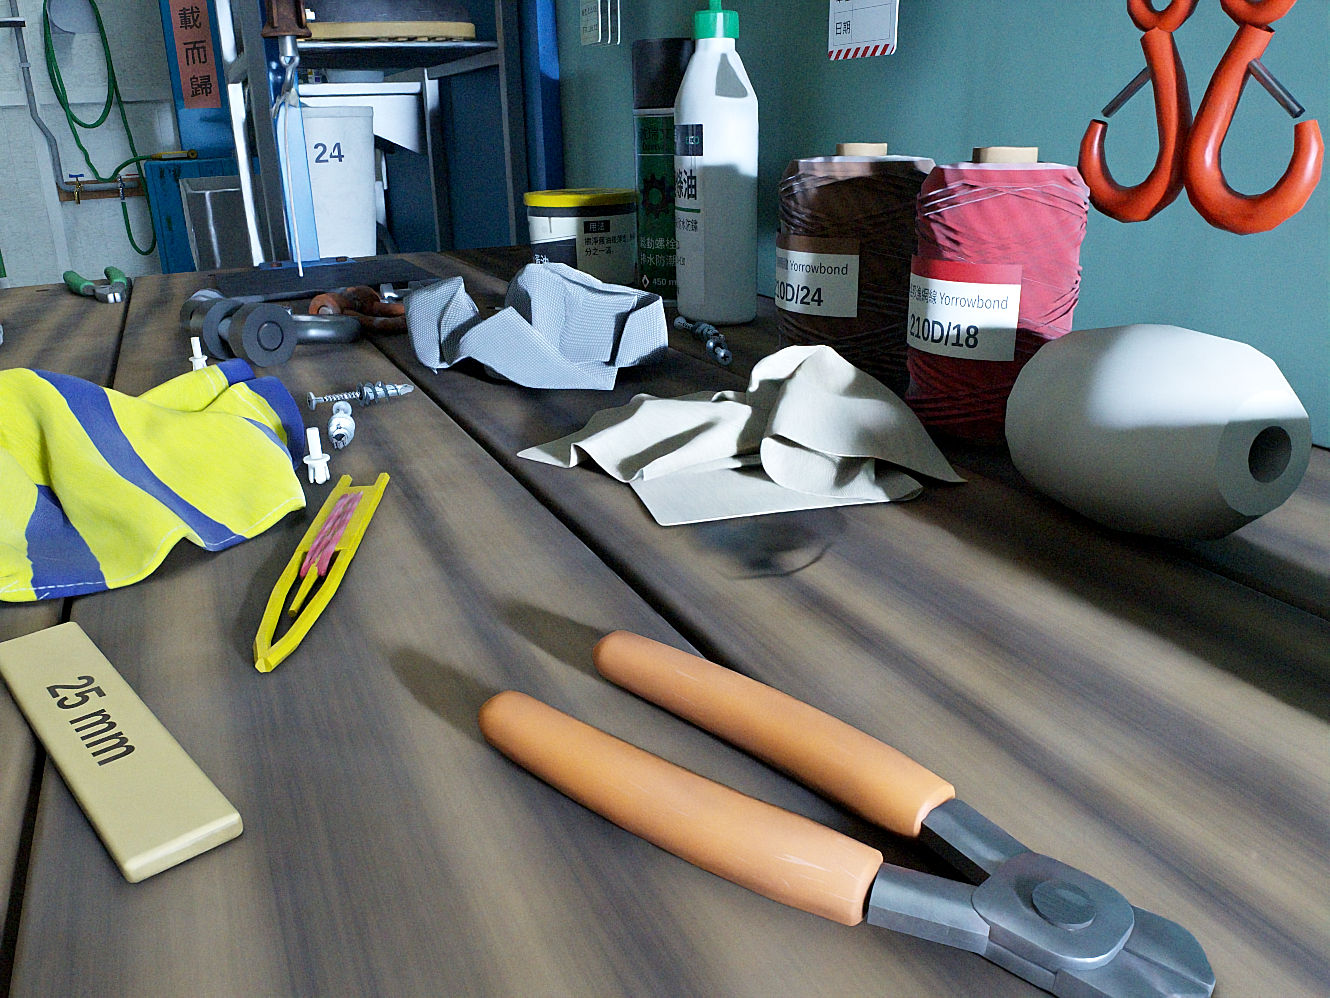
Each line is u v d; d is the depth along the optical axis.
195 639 0.300
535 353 0.558
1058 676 0.269
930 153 0.643
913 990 0.172
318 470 0.429
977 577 0.328
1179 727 0.244
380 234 2.070
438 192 1.818
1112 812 0.215
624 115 1.050
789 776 0.231
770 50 0.786
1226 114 0.399
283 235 1.299
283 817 0.221
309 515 0.397
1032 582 0.324
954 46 0.606
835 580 0.329
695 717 0.243
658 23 0.946
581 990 0.174
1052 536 0.359
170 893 0.198
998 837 0.194
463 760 0.240
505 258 1.168
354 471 0.447
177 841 0.204
